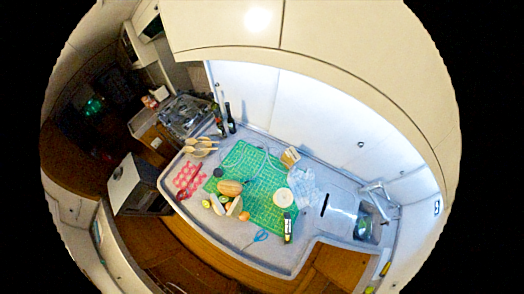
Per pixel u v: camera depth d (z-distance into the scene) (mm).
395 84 82
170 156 1516
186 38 252
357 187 554
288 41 166
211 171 670
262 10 125
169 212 1071
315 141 587
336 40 112
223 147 768
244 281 726
